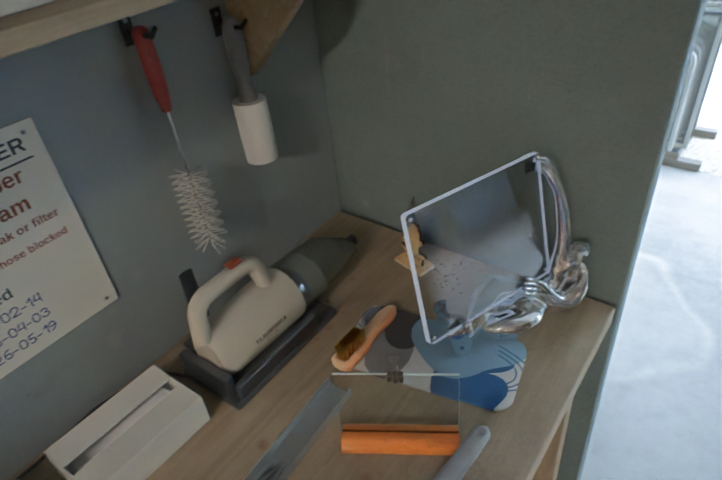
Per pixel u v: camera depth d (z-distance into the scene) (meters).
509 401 0.792
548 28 0.763
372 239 1.117
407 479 0.718
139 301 0.857
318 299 0.992
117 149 0.752
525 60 0.805
